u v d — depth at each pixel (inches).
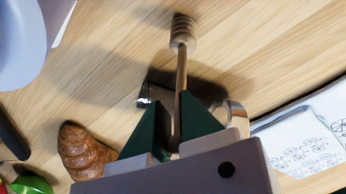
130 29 8.89
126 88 11.04
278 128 11.99
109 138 13.95
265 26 8.80
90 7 8.20
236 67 10.19
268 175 3.60
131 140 5.97
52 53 9.58
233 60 9.93
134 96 11.41
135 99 11.56
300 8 8.24
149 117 6.26
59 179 18.91
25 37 5.23
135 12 8.41
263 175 3.57
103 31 8.92
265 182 3.49
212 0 8.12
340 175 18.73
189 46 8.09
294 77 10.59
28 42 5.35
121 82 10.78
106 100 11.62
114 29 8.88
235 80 10.71
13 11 4.67
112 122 12.85
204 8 8.33
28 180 17.02
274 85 10.93
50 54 9.61
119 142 14.23
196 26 8.72
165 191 4.02
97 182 4.66
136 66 10.14
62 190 20.85
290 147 13.59
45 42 5.37
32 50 5.52
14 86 6.42
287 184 19.11
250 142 4.00
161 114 6.44
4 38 4.74
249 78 10.63
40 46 5.45
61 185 19.90
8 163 17.72
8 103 11.92
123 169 5.31
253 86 10.97
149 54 9.71
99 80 10.69
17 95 11.44
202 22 8.72
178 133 6.10
